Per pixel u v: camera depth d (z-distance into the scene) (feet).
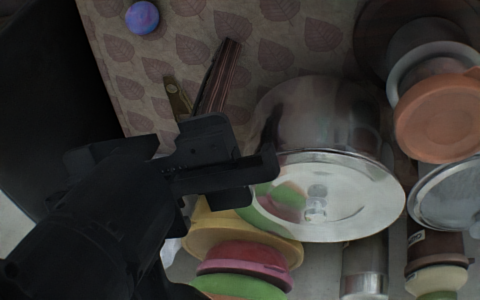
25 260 0.379
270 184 1.182
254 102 1.481
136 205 0.554
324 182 1.109
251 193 0.717
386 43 1.110
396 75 0.997
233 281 1.361
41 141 1.383
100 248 0.457
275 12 1.126
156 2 1.152
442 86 0.790
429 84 0.820
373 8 1.016
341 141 1.032
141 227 0.541
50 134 1.433
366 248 1.600
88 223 0.484
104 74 1.473
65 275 0.388
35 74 1.262
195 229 1.525
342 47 1.190
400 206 1.125
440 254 1.505
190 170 0.677
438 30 0.922
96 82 1.690
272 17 1.144
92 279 0.414
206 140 0.630
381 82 1.248
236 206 0.735
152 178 0.620
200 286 1.381
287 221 1.378
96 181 0.557
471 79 0.780
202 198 1.682
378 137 1.088
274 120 1.140
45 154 1.421
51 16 1.260
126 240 0.505
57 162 1.507
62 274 0.386
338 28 1.131
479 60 0.874
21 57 1.161
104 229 0.482
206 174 0.671
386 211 1.184
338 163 1.021
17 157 1.262
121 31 1.273
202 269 1.499
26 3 1.166
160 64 1.388
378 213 1.213
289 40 1.208
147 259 0.550
